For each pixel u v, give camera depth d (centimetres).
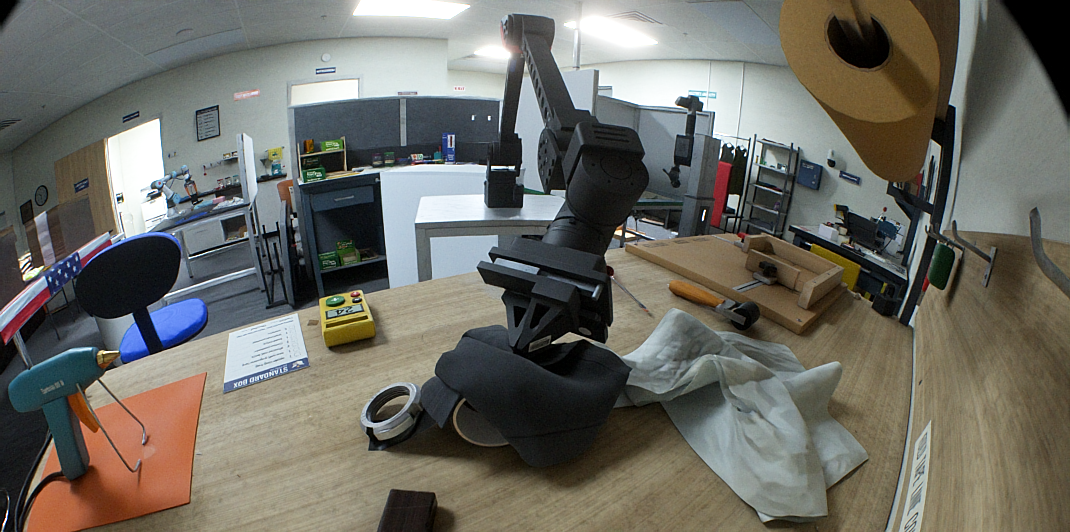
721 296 57.8
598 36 375.3
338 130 232.1
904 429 28.0
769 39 226.5
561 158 31.1
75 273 96.3
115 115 212.5
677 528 22.2
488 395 24.7
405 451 27.9
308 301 245.2
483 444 28.4
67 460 15.9
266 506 21.7
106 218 265.5
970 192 22.4
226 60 277.3
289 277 219.3
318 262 229.6
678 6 224.7
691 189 211.6
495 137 303.2
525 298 30.7
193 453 24.3
